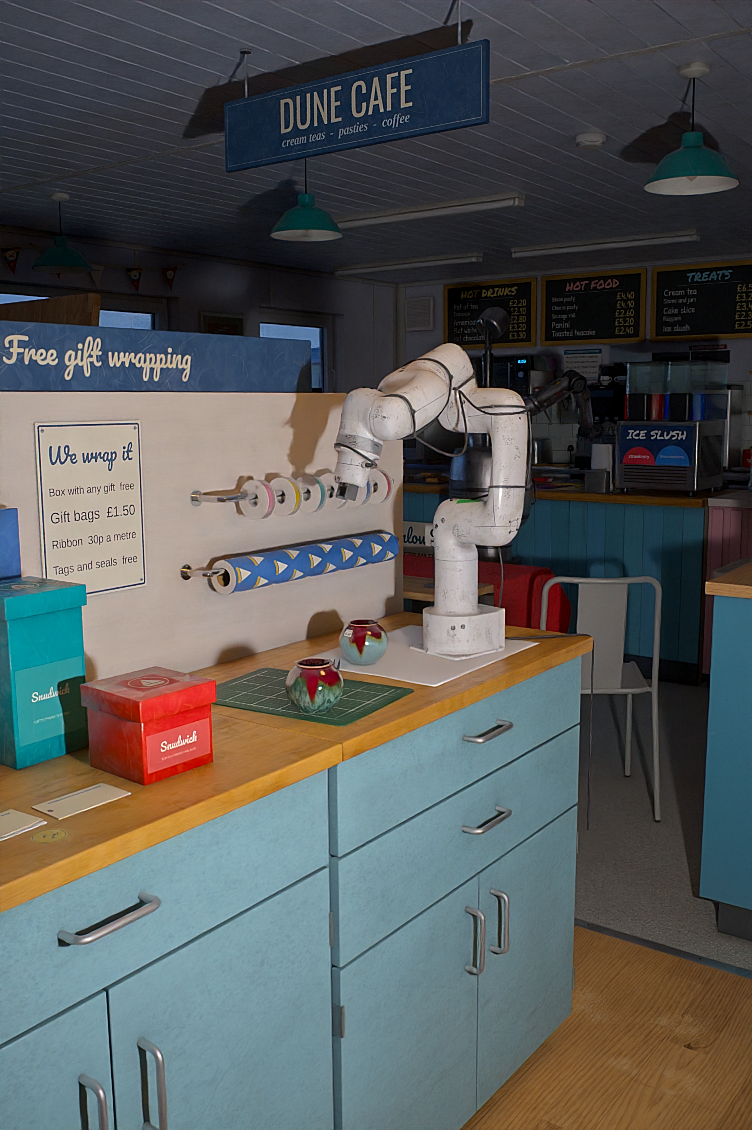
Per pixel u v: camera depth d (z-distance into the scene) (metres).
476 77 2.440
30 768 1.322
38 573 1.537
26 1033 1.057
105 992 1.136
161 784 1.265
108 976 1.137
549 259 7.102
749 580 2.566
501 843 1.855
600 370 7.511
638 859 3.109
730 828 2.605
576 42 2.811
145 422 1.678
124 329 1.632
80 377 1.572
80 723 1.390
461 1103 1.821
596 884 2.949
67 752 1.377
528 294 7.763
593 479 5.226
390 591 2.272
